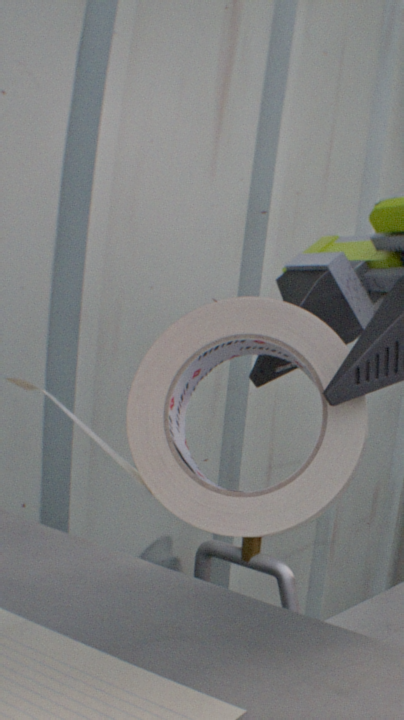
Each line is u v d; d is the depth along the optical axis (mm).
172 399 294
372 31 1049
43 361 684
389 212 306
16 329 645
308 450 1203
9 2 526
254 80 842
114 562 516
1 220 597
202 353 292
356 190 1133
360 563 1517
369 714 363
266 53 846
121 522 843
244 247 916
